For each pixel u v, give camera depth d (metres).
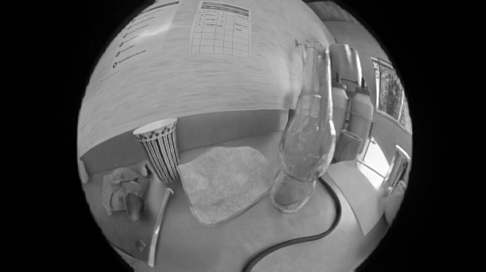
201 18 0.128
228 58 0.247
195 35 0.160
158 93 0.190
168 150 0.142
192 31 0.147
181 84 0.216
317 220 0.095
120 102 0.121
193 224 0.097
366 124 0.192
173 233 0.076
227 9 0.133
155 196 0.122
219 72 0.255
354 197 0.103
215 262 0.055
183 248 0.062
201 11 0.106
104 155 0.102
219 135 0.317
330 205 0.111
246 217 0.116
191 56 0.192
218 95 0.284
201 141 0.293
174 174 0.162
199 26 0.146
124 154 0.161
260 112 0.364
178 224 0.091
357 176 0.148
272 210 0.124
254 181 0.174
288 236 0.084
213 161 0.191
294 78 0.412
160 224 0.077
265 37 0.258
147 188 0.131
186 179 0.148
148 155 0.121
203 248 0.069
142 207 0.081
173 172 0.159
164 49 0.138
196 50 0.189
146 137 0.106
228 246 0.077
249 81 0.314
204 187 0.157
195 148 0.291
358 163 0.196
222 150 0.218
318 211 0.108
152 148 0.119
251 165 0.213
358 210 0.074
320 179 0.163
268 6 0.159
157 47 0.121
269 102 0.390
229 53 0.239
